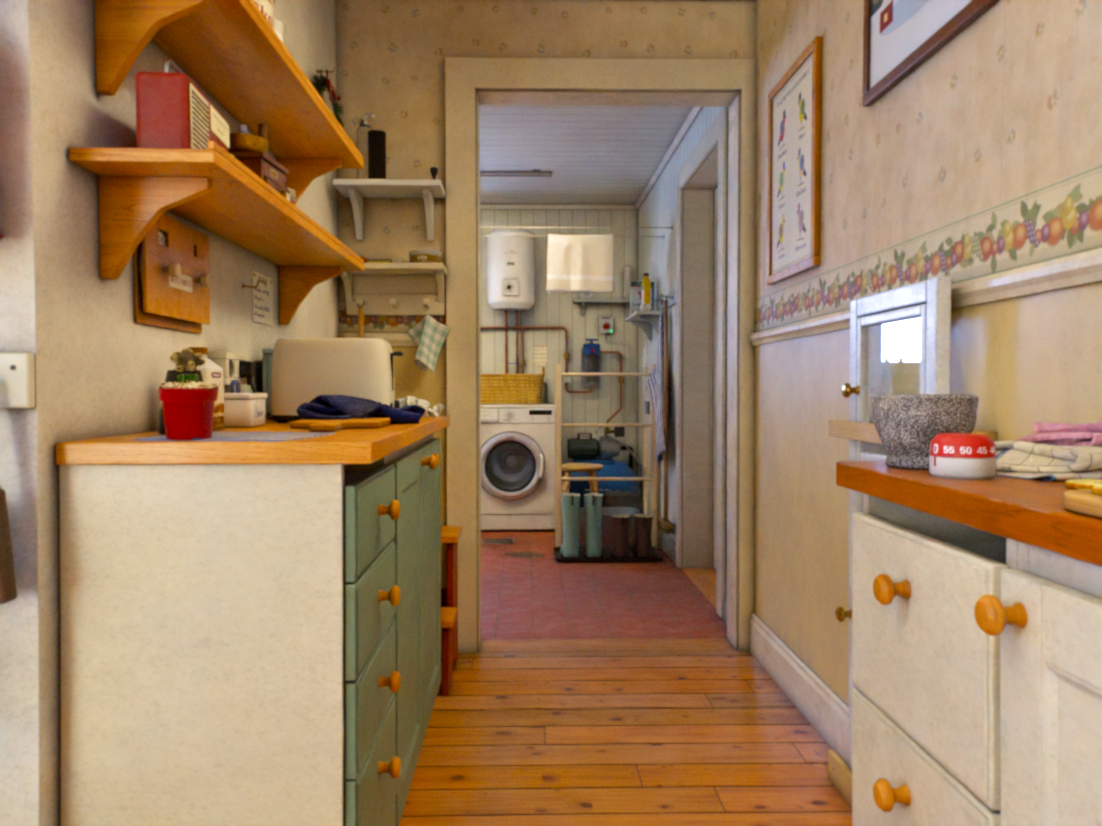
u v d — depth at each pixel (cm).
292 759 128.1
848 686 226.8
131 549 126.9
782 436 283.6
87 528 126.7
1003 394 153.3
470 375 315.2
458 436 315.5
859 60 219.1
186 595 127.3
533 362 642.3
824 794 208.0
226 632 127.5
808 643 258.4
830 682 240.0
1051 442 103.2
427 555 226.6
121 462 125.7
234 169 138.9
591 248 518.9
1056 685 72.3
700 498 463.1
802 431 263.2
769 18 299.5
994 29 156.8
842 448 230.2
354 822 129.5
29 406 119.7
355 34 313.7
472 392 315.3
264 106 194.9
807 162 255.0
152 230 153.5
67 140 129.8
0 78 120.2
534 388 592.2
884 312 186.4
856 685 114.3
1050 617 71.9
